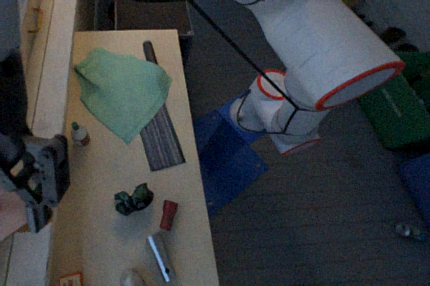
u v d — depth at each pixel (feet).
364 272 3.913
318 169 4.691
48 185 0.641
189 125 2.359
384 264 3.976
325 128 5.115
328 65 1.139
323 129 5.102
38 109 2.034
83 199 2.007
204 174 4.526
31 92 2.110
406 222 4.293
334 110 5.331
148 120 2.350
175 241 1.886
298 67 1.273
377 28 6.317
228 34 6.307
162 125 2.338
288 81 1.465
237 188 4.426
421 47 5.445
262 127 2.969
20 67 0.583
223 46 6.104
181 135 2.306
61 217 1.938
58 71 2.224
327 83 1.145
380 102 4.922
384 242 4.130
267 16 1.388
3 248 1.557
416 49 5.262
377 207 4.396
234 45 1.271
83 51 2.749
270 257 3.967
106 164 2.151
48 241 1.584
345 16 1.167
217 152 3.903
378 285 3.837
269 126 2.507
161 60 2.727
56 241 1.858
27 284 1.473
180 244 1.877
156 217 1.962
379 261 3.994
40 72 2.213
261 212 4.287
